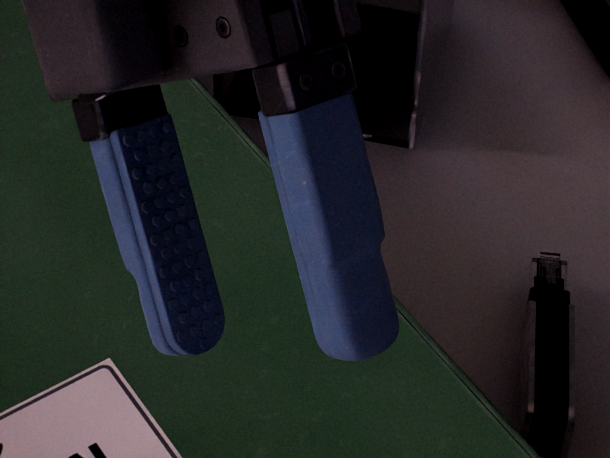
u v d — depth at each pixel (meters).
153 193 0.395
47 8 0.348
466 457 0.447
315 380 0.465
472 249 0.555
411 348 0.473
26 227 0.506
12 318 0.481
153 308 0.399
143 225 0.393
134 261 0.398
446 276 0.546
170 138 0.400
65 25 0.346
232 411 0.458
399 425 0.455
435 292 0.541
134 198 0.392
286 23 0.340
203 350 0.404
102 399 0.461
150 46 0.348
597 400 0.511
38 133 0.534
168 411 0.458
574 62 0.622
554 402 0.480
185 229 0.402
